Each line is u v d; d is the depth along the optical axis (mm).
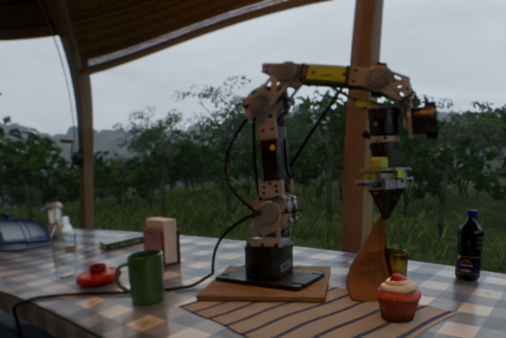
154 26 1799
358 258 878
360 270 877
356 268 881
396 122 788
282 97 766
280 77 743
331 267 1091
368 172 774
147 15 1799
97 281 842
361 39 1413
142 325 656
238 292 816
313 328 691
